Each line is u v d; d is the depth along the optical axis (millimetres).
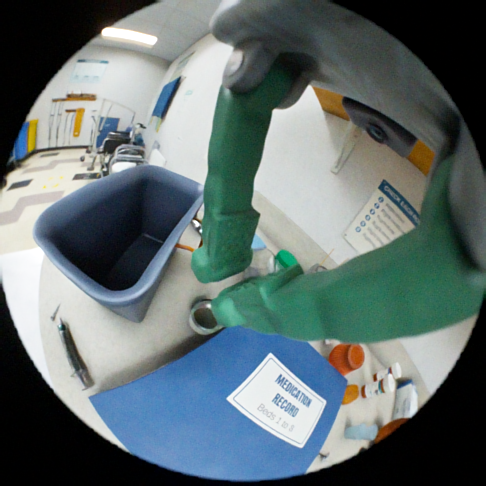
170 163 1079
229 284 269
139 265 195
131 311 94
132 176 156
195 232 336
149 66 1297
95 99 1040
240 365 127
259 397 96
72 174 1054
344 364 147
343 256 354
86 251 96
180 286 214
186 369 99
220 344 141
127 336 111
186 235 313
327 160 348
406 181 201
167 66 1555
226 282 269
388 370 138
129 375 75
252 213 61
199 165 768
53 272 80
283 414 78
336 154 325
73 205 69
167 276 215
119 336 104
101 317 105
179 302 192
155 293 181
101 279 131
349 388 131
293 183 433
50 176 698
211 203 55
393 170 222
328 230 379
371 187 277
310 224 415
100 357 67
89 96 864
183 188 210
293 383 121
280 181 462
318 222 397
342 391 111
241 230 61
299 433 50
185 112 882
